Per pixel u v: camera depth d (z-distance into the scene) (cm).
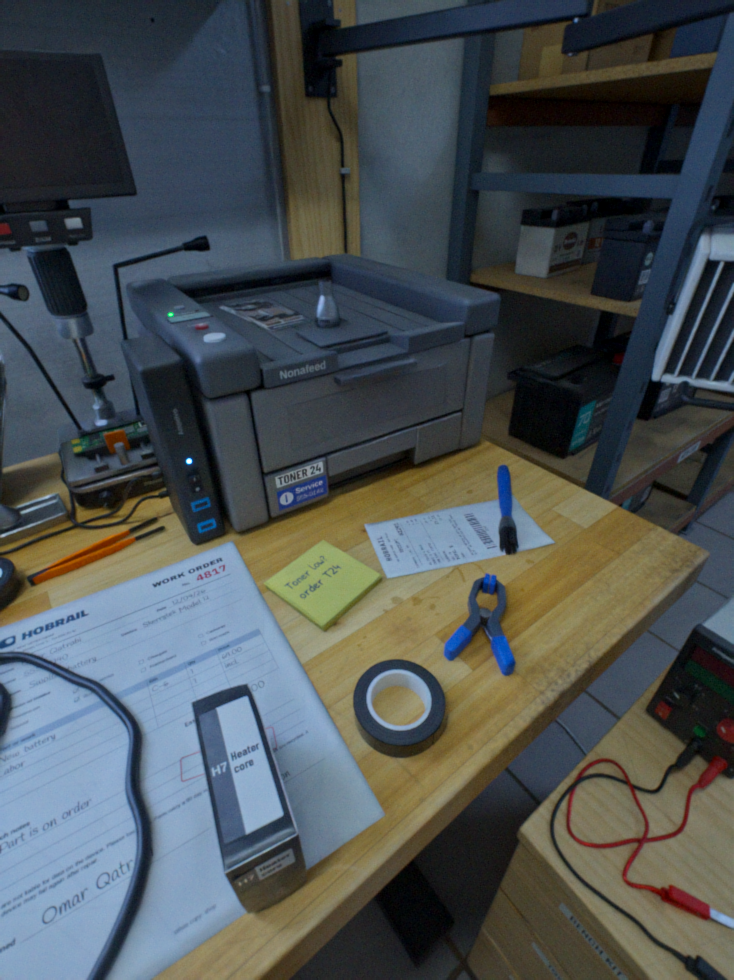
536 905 48.5
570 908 43.2
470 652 36.4
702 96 108.3
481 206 109.4
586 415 111.0
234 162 75.4
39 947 23.3
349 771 29.6
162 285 57.6
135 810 27.5
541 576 42.6
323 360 42.7
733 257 38.6
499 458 59.0
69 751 31.1
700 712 47.8
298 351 45.5
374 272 61.1
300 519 50.2
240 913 24.2
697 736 49.0
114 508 52.6
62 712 33.3
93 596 42.1
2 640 38.4
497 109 96.5
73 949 23.2
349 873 25.4
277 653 36.7
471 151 95.7
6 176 38.9
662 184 72.9
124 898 24.3
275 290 66.2
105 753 30.9
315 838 26.7
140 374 36.7
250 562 45.1
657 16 45.4
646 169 136.7
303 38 71.3
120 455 51.3
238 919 24.0
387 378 47.8
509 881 51.6
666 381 47.7
